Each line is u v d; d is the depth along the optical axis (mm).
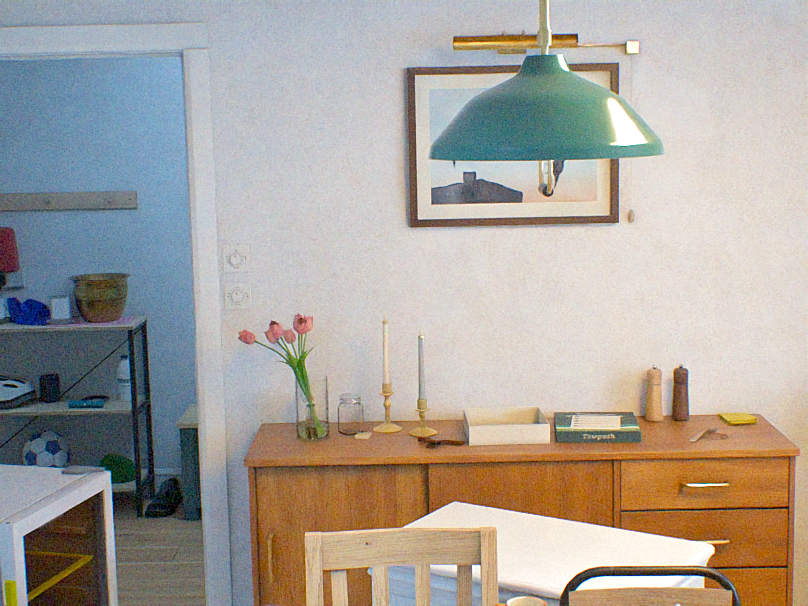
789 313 4241
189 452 5872
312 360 4276
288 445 4005
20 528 3132
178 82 6032
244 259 4222
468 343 4264
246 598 4392
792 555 3889
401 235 4216
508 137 1979
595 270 4227
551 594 3004
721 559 3893
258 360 4278
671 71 4136
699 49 4126
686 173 4181
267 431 4187
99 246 6141
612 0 4107
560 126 1974
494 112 2022
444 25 4122
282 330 3963
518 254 4222
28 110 6055
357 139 4174
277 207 4207
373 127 4168
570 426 4015
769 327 4248
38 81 6036
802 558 4356
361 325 4258
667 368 4270
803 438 4299
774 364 4265
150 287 6167
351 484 3899
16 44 4123
